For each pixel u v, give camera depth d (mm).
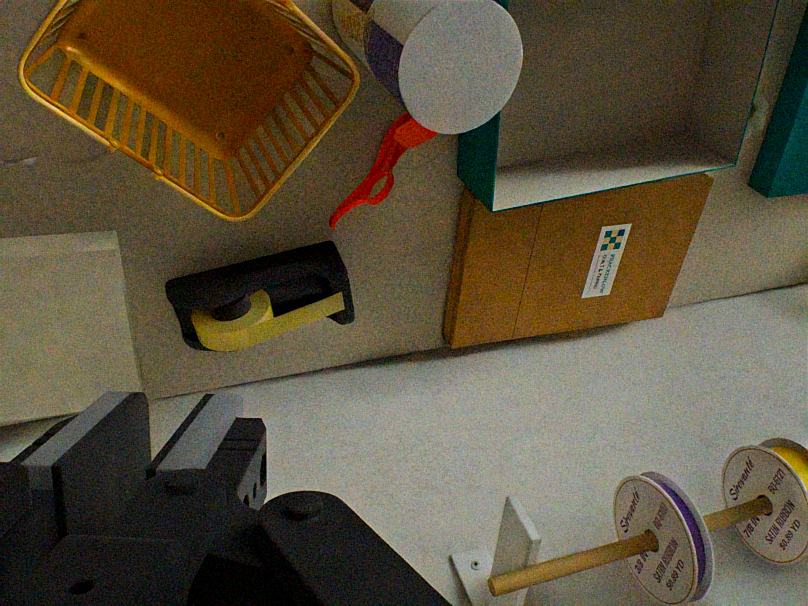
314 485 571
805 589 504
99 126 483
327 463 591
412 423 634
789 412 666
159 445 601
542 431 632
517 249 635
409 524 543
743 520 444
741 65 562
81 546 71
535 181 582
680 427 644
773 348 750
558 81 576
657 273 715
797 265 830
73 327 536
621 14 558
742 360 731
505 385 682
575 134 613
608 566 519
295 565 78
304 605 76
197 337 577
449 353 720
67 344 543
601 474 593
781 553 443
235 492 104
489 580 399
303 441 610
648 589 439
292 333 646
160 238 548
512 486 578
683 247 704
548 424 640
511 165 608
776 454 437
